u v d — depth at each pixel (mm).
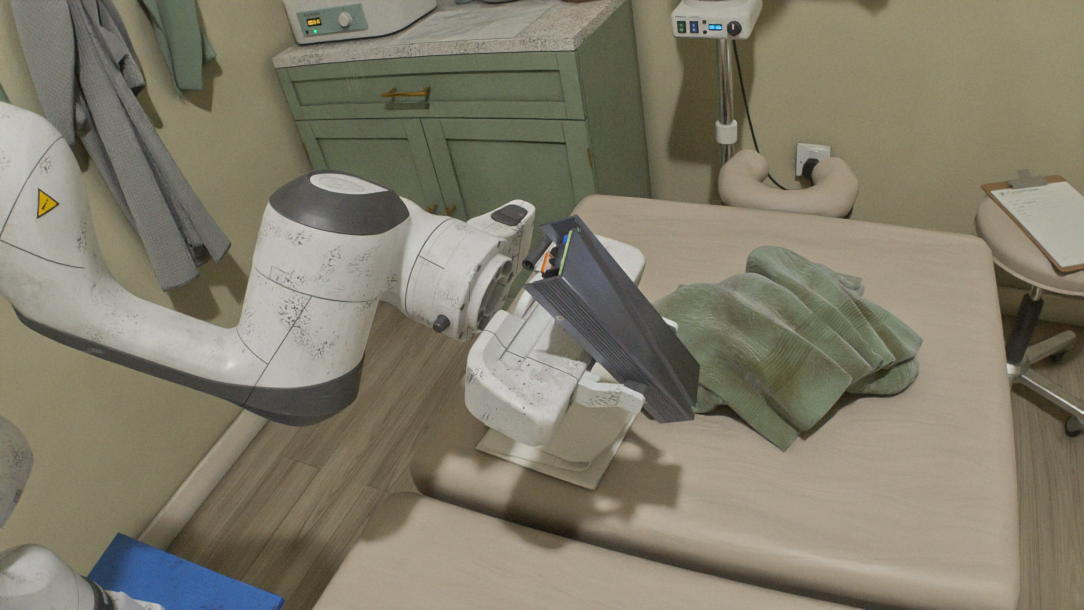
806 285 805
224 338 466
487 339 467
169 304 1553
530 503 757
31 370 1233
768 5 1465
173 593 816
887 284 899
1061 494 1249
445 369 1940
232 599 799
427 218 528
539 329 495
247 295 458
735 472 722
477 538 719
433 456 821
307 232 424
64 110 1125
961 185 1530
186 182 1375
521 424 449
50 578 598
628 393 472
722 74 1342
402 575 697
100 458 1411
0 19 1046
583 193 1565
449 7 1685
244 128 1682
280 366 449
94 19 1110
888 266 927
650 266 1025
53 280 367
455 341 2025
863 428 729
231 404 1781
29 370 1229
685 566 695
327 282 436
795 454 723
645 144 1849
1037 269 1107
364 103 1653
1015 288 1628
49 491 1291
